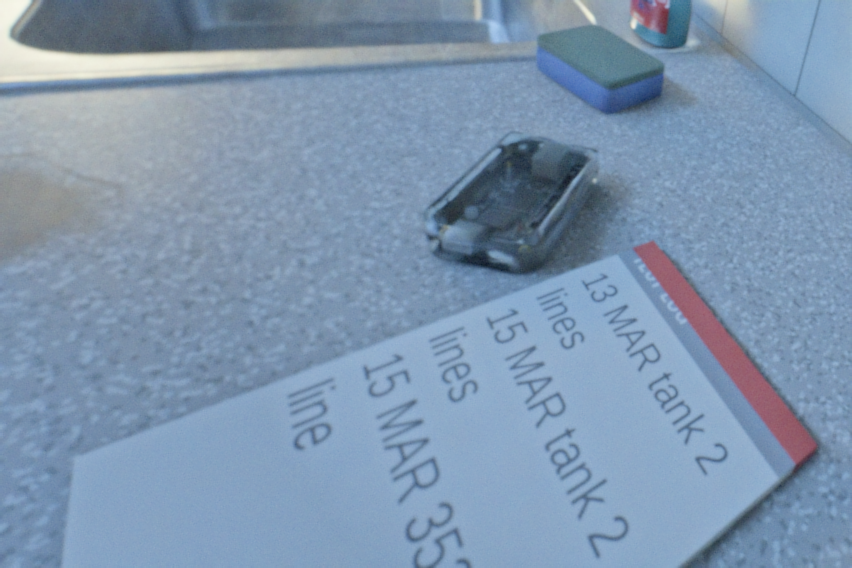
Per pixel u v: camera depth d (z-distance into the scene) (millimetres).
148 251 241
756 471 219
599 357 243
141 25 517
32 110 292
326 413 198
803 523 214
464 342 234
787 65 534
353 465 187
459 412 210
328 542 169
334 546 168
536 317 253
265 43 676
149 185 270
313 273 252
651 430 222
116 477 169
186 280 235
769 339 284
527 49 481
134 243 243
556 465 203
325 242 268
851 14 454
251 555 162
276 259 253
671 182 375
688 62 547
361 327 236
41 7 372
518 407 217
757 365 269
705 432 227
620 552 185
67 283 222
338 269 257
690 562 193
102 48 436
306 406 199
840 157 461
